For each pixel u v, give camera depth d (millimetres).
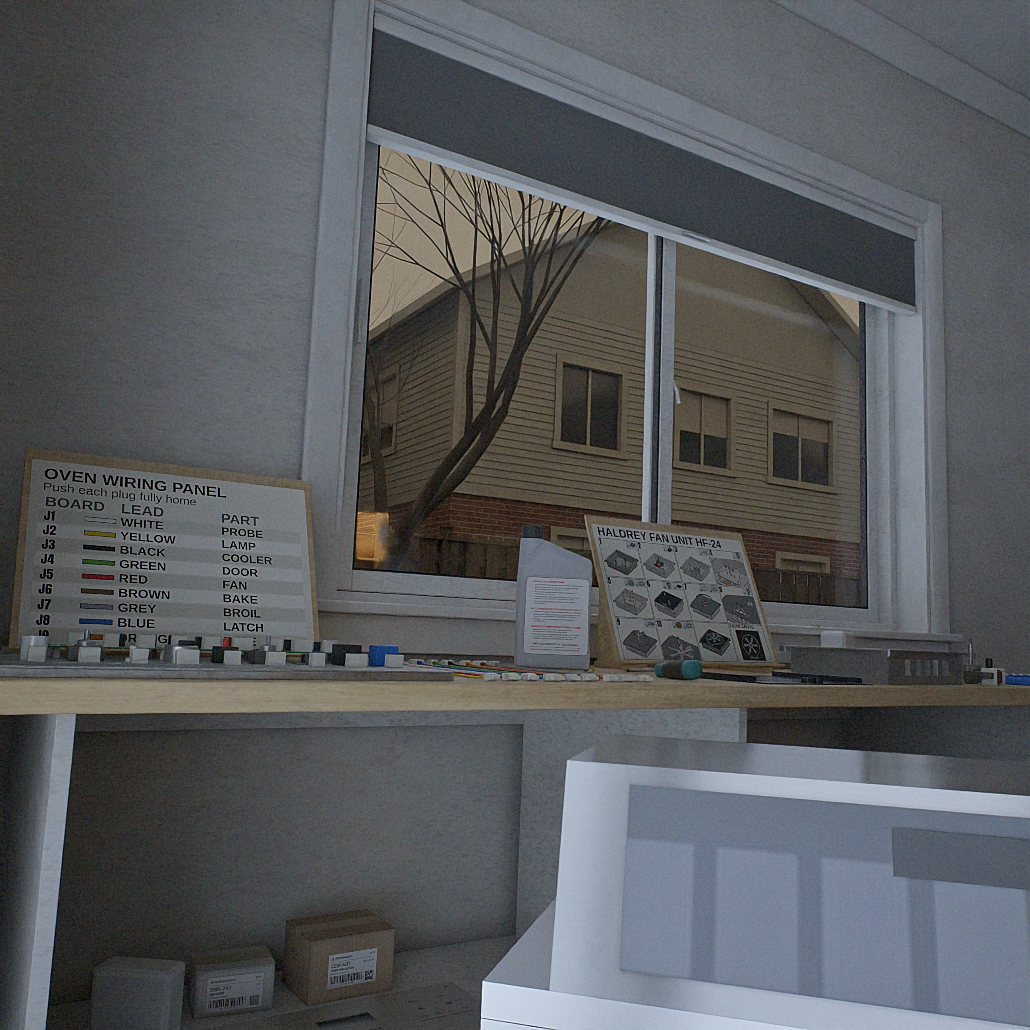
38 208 1539
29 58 1552
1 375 1489
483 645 1883
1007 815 441
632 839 478
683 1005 447
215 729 1611
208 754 1601
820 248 2580
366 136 1895
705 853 467
